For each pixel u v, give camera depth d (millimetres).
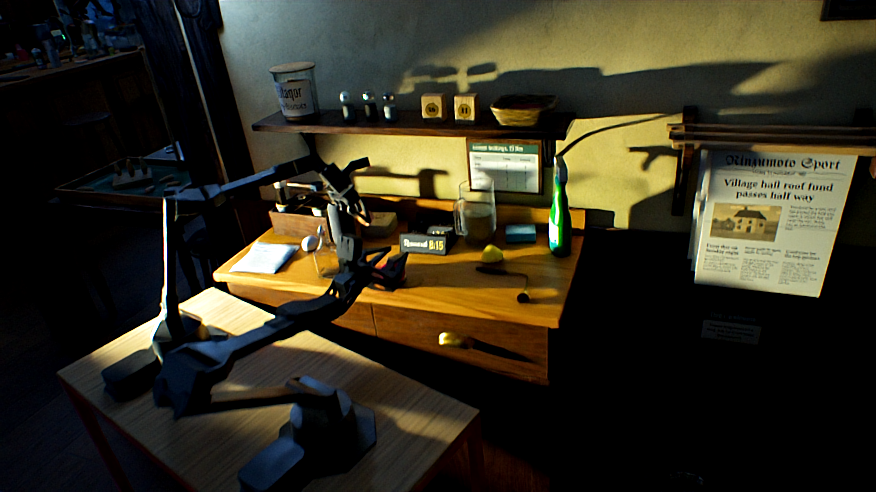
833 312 1602
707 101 1451
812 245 1350
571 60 1517
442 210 1849
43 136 4352
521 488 1744
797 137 1303
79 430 2454
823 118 1380
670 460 2051
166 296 1404
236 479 1132
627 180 1623
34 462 2317
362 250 1229
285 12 1735
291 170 1449
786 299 1632
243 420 1273
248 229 2240
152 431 1268
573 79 1539
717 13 1351
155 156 3398
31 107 4262
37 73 4323
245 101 1947
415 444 1169
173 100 2035
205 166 2141
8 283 3684
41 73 4306
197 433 1251
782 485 1923
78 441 2398
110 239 4139
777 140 1320
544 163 1678
